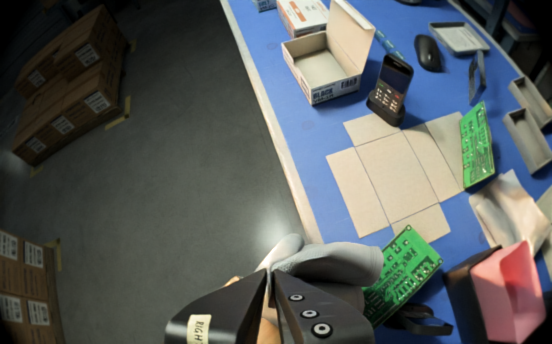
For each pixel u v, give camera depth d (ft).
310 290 0.323
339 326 0.217
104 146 5.850
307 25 1.795
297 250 1.017
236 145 5.212
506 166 1.344
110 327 4.124
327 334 0.206
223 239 4.540
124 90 6.542
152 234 4.760
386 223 1.357
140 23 8.077
